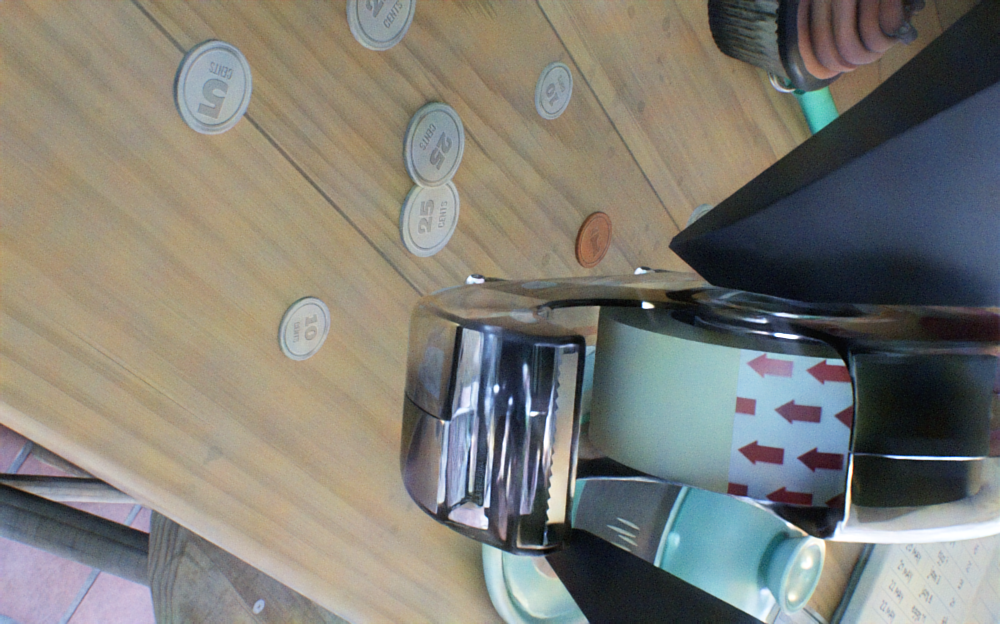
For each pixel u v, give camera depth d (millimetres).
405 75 388
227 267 357
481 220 433
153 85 324
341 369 401
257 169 355
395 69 384
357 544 430
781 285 183
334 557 423
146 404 349
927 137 144
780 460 179
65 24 303
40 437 331
